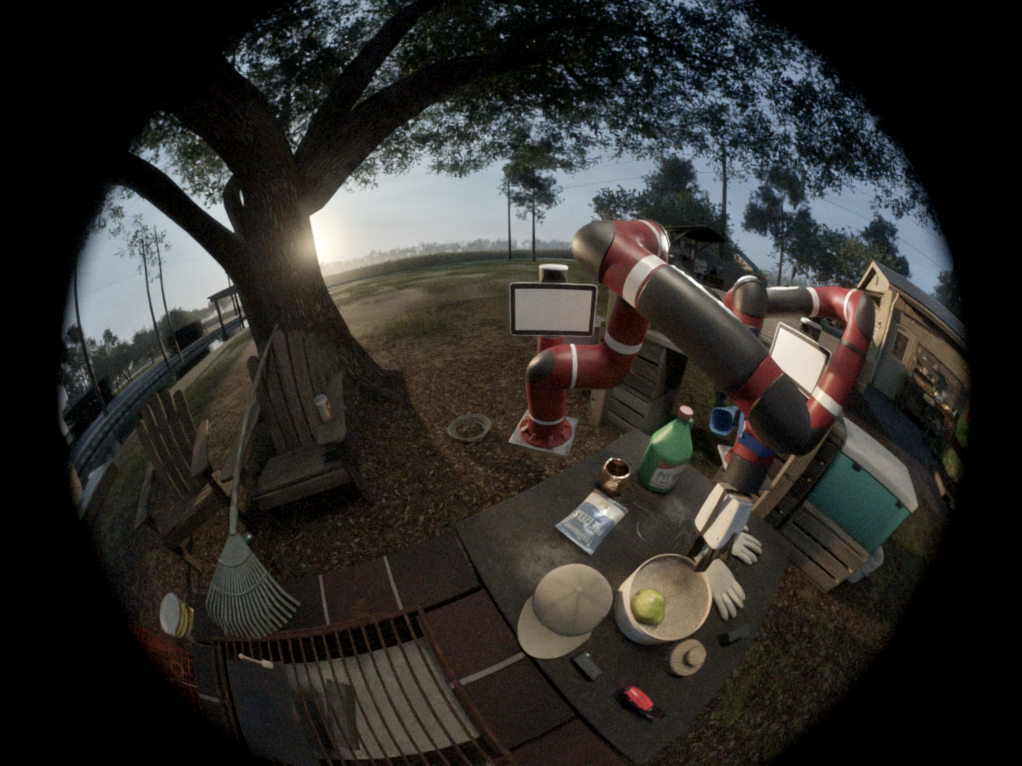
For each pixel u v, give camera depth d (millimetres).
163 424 552
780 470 747
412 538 1066
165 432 560
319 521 1057
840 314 288
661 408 1569
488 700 257
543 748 147
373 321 4700
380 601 437
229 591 242
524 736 177
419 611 417
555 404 859
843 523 398
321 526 1033
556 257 31436
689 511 636
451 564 555
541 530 644
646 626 321
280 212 1005
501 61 1251
